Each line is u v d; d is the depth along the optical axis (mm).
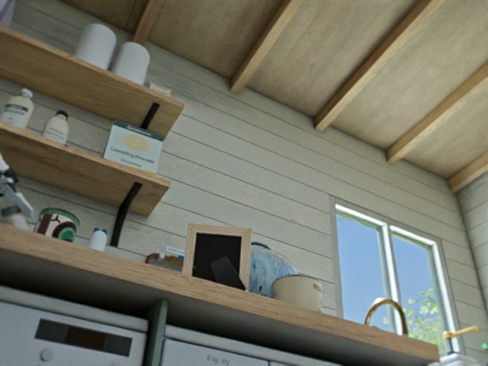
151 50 2003
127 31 1986
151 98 1613
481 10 1886
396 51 1956
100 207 1516
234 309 845
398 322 1947
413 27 1870
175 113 1666
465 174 2582
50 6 1842
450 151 2507
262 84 2187
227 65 2109
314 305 980
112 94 1607
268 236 1809
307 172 2112
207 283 841
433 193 2546
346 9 1892
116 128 1529
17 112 1366
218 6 1892
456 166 2597
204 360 832
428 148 2492
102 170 1390
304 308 921
